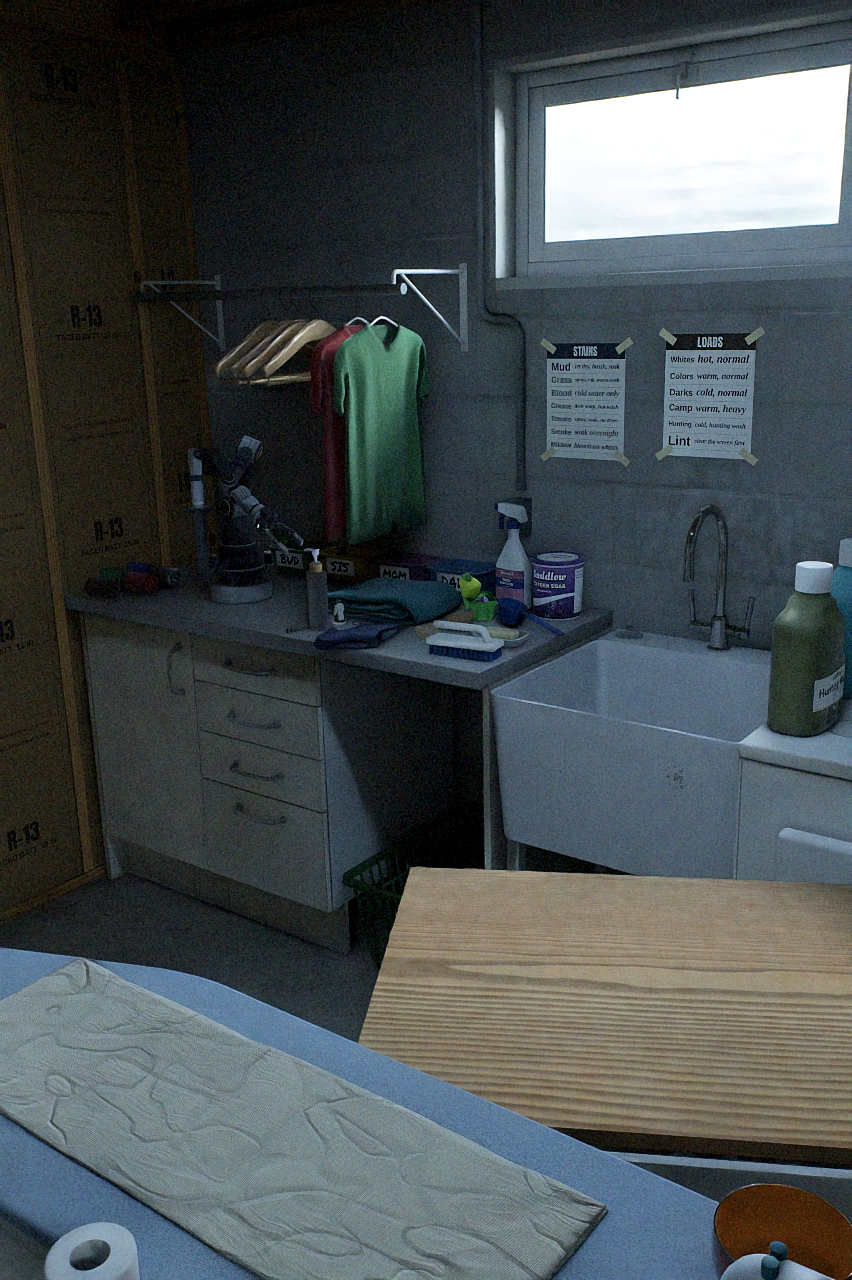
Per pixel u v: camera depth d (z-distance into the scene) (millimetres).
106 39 3251
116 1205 1104
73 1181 1136
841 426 2598
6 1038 1350
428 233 3104
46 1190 1126
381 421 2935
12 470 3203
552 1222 1058
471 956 1676
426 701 3314
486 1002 1567
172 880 3560
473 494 3214
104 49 3250
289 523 3643
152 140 3424
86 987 1442
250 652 3028
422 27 2973
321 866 3060
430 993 1591
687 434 2808
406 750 3269
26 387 3207
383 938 3031
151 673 3284
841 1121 1330
